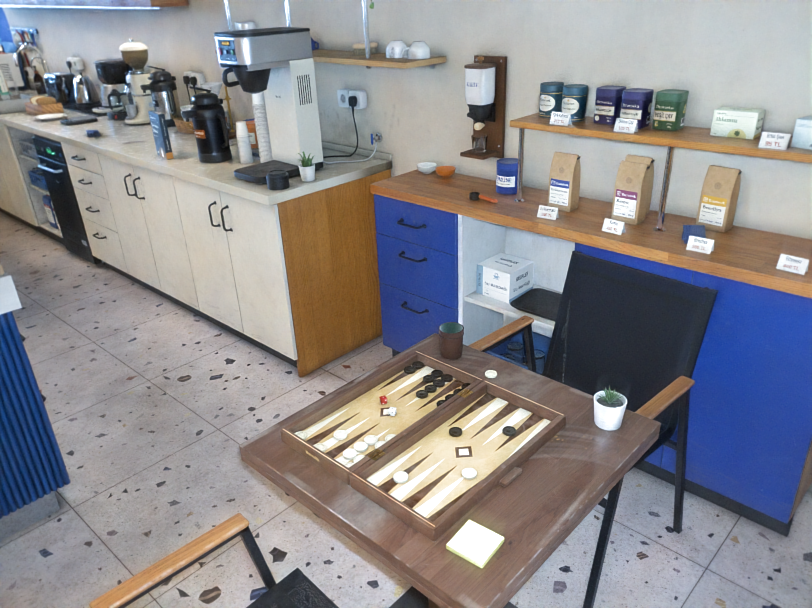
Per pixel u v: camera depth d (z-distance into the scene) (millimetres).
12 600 2054
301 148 2937
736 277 1888
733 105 2066
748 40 1979
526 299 2669
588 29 2292
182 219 3340
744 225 2167
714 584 2003
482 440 1455
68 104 5001
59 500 2442
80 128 4171
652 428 1484
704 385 2095
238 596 2024
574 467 1376
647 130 2145
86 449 2705
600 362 2146
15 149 4741
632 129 2117
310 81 2871
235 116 3943
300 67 2815
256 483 2475
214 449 2668
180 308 3863
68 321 3765
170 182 3286
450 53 2720
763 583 2002
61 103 4643
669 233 2142
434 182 2794
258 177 2838
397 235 2830
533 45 2453
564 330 2225
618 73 2274
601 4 2233
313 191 2866
